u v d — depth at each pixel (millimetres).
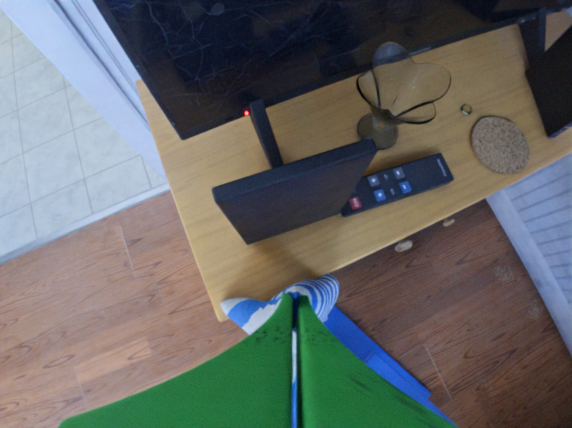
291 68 342
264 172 228
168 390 55
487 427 835
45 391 860
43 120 1124
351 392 61
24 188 1046
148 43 237
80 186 1047
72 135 1104
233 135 450
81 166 1068
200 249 404
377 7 304
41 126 1117
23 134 1108
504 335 909
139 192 1040
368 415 55
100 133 1105
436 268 969
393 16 327
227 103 352
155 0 207
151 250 985
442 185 421
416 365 889
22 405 846
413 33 370
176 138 449
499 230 1003
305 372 67
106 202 1030
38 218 1014
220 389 58
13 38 1252
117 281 957
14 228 1004
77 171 1063
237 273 395
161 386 56
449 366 887
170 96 303
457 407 854
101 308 934
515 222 942
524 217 907
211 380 60
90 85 463
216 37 261
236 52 287
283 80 356
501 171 429
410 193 406
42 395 856
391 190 406
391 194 405
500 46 502
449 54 494
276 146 404
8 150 1090
